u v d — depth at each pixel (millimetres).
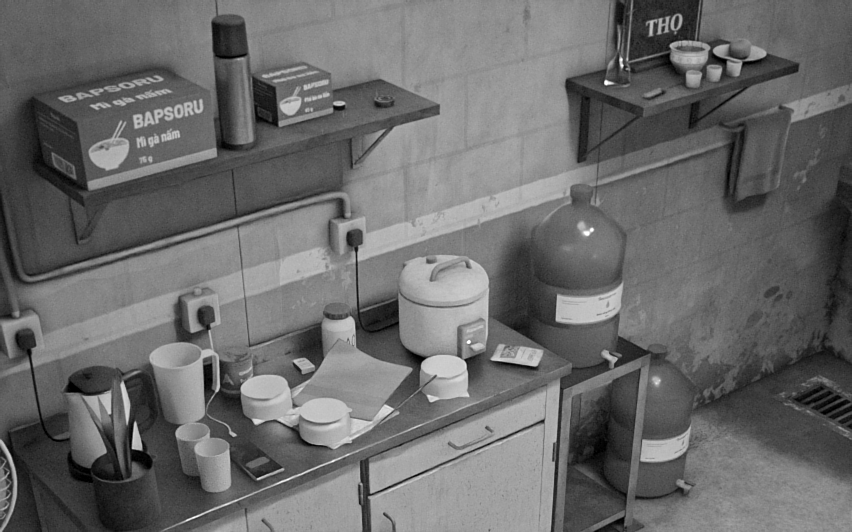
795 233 4598
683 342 4490
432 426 3150
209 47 2878
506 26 3364
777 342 4856
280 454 3018
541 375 3315
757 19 3947
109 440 2725
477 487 3399
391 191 3386
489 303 3807
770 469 4414
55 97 2651
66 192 2661
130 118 2603
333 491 3076
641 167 3938
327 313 3295
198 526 2837
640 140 3879
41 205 2809
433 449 3224
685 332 4470
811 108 4318
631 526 4142
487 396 3231
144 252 3019
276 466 2961
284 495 2984
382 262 3480
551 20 3448
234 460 2983
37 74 2670
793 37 4090
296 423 3119
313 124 2934
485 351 3415
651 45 3639
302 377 3303
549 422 3454
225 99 2734
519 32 3400
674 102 3450
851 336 4948
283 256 3270
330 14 3028
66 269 2896
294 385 3271
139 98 2648
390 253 3483
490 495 3448
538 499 3586
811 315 4914
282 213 3207
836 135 4475
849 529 4142
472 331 3285
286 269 3295
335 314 3287
